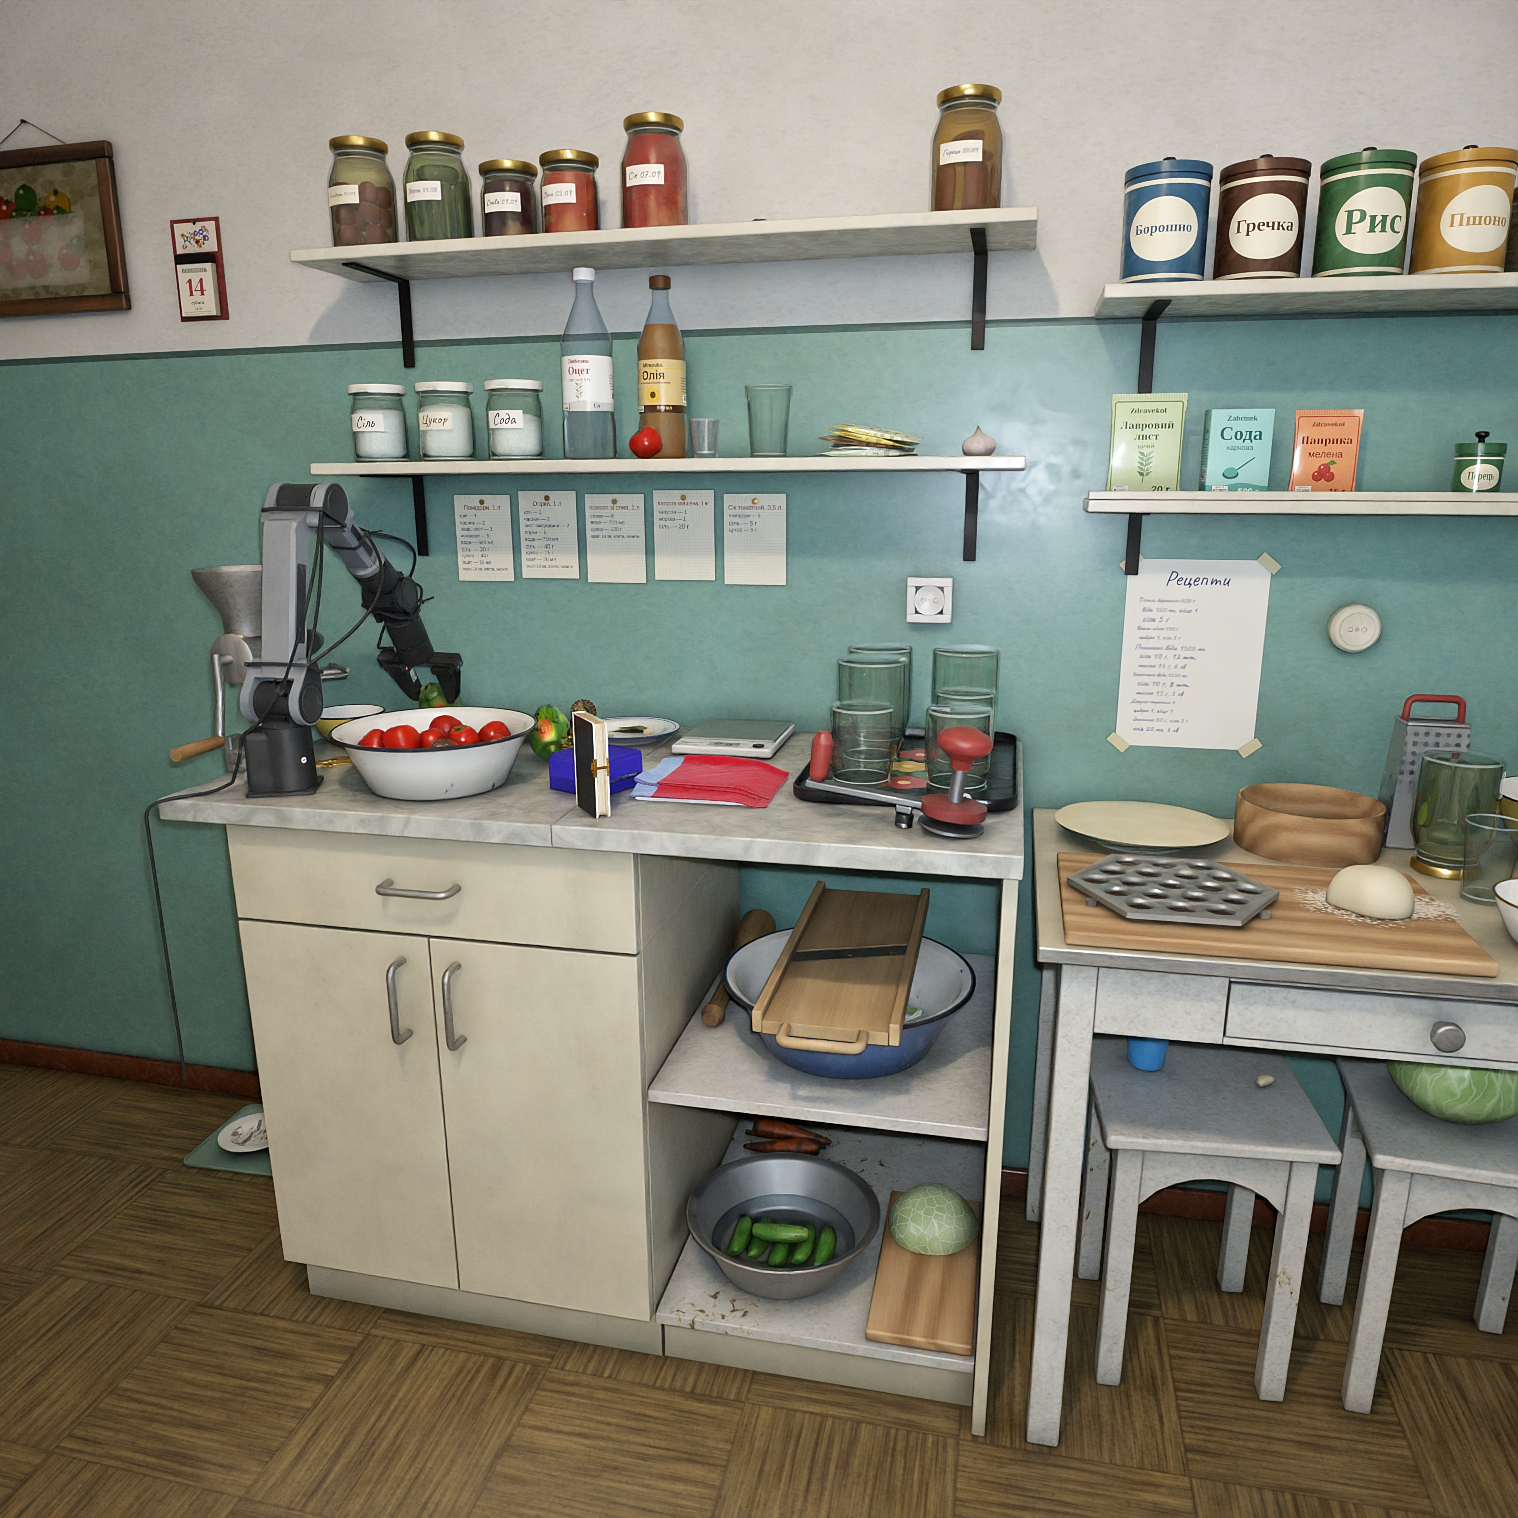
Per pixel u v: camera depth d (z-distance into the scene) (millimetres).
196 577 1551
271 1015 1603
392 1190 1633
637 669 1957
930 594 1790
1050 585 1770
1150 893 1388
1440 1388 1582
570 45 1729
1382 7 1488
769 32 1663
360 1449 1495
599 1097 1513
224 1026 2358
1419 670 1681
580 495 1903
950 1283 1627
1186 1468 1459
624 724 1921
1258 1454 1479
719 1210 1757
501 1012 1514
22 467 2135
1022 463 1545
